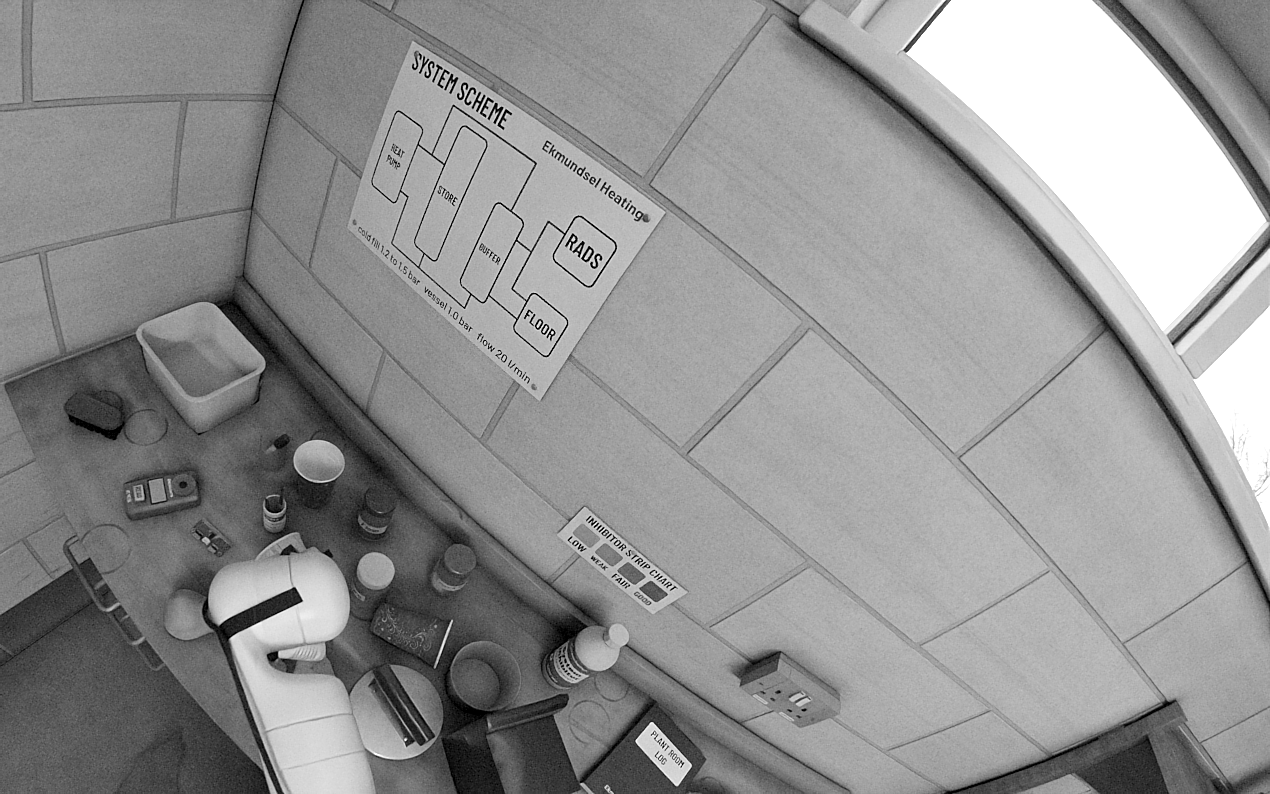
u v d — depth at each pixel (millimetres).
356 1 496
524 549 781
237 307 822
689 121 443
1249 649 384
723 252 486
